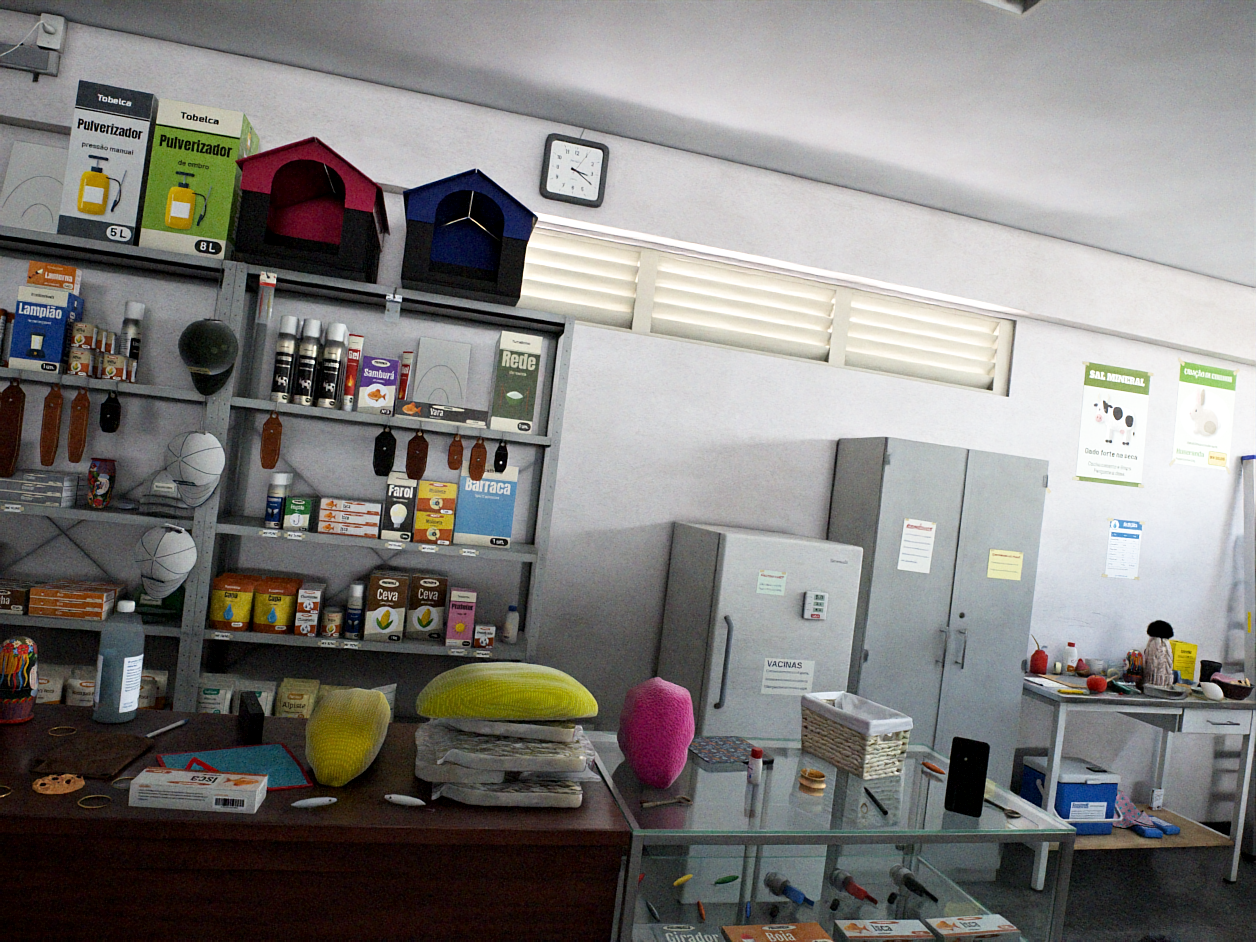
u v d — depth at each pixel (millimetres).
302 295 3035
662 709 1682
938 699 3270
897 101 2687
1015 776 3867
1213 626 4153
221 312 2613
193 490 2589
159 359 2929
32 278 2518
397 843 1327
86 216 2530
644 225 3260
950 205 3523
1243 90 2333
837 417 3595
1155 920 3153
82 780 1321
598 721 3358
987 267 3655
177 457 2498
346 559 3103
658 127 3110
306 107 2940
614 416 3348
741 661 2841
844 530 3437
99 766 1383
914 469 3221
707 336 3493
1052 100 2547
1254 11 1978
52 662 2861
